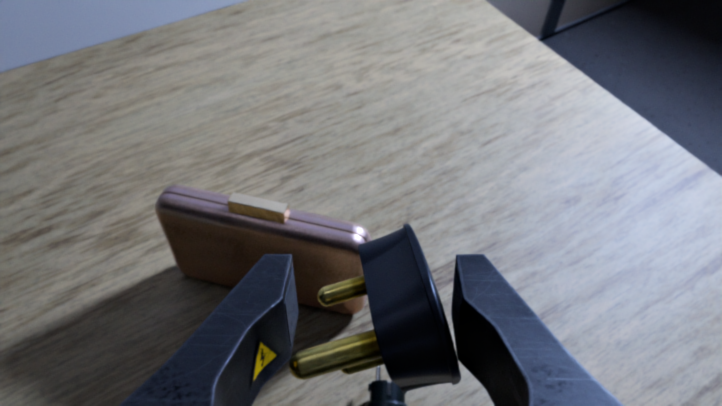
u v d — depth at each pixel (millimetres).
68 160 693
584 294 594
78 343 544
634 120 770
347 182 684
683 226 656
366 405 486
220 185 675
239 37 864
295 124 745
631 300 591
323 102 775
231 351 145
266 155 708
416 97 787
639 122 767
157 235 626
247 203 482
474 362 165
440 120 758
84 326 555
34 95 767
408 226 192
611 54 2123
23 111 746
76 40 822
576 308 583
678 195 686
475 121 759
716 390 532
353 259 485
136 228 632
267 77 805
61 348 540
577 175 702
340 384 526
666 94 1983
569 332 566
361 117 758
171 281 590
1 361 530
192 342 148
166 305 572
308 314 570
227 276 561
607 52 2130
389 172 696
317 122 749
